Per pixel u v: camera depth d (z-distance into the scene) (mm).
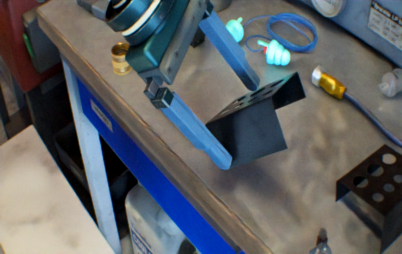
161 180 695
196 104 600
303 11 760
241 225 473
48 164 570
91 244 489
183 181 544
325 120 575
